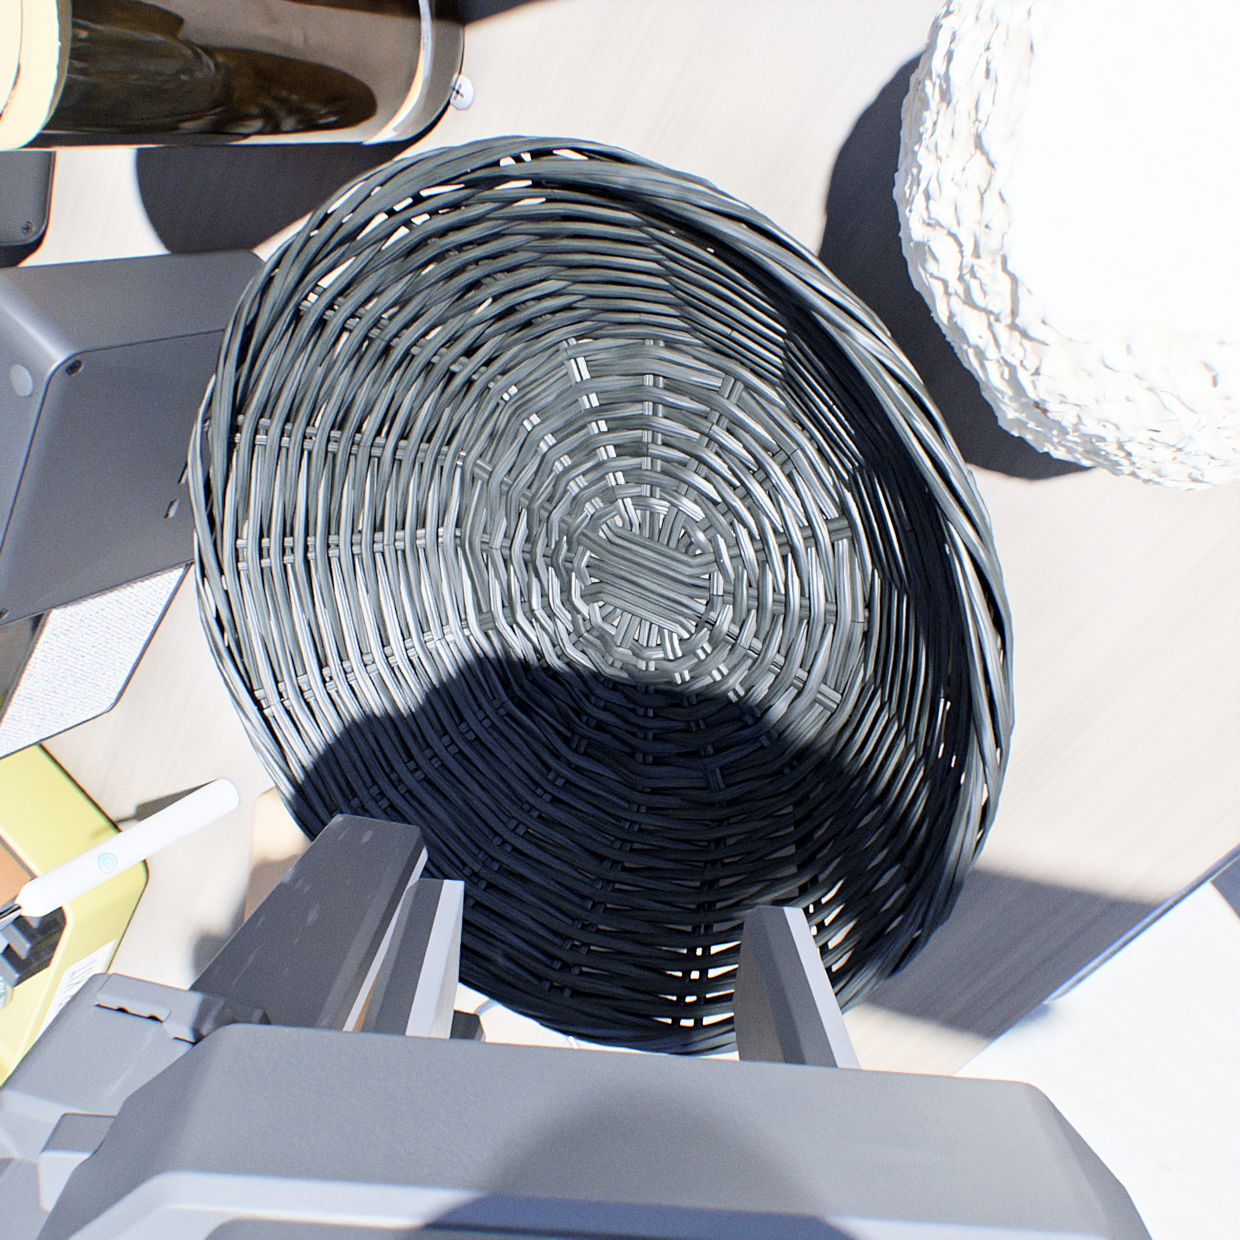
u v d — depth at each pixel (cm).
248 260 41.9
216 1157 12.0
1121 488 31.5
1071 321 20.8
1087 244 20.3
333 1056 13.4
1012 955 37.0
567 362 37.9
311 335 36.7
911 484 29.4
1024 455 32.5
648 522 38.4
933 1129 13.3
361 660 41.9
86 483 38.6
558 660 41.6
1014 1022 37.7
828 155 32.7
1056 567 32.9
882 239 32.6
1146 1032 128.9
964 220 21.7
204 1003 19.2
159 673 53.4
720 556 37.2
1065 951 36.1
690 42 33.6
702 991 36.3
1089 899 35.2
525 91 36.5
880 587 34.9
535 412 39.1
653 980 37.6
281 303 34.9
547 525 40.2
